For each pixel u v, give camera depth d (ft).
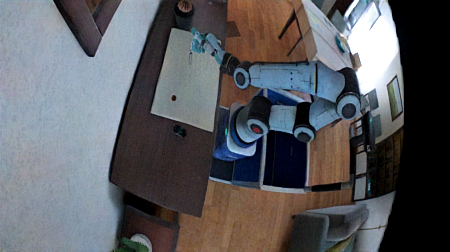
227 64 1.786
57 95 0.885
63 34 0.815
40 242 0.602
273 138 4.092
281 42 5.996
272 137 4.102
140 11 2.077
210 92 2.242
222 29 2.603
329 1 4.636
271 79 1.372
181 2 2.238
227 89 5.261
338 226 1.586
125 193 2.879
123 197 2.780
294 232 3.247
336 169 4.123
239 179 3.347
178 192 1.882
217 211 4.175
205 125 2.109
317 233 2.159
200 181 1.917
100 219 1.821
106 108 1.727
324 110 1.017
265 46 5.861
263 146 2.499
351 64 2.994
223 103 5.119
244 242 3.822
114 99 1.899
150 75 2.338
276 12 6.642
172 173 1.950
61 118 0.966
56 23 0.712
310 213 2.990
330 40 3.161
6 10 0.248
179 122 2.135
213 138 2.071
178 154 2.017
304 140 1.432
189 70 2.347
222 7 2.783
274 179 3.657
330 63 2.832
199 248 3.853
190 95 2.234
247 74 1.589
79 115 1.216
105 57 1.492
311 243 2.234
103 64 1.483
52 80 0.804
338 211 1.950
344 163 4.120
